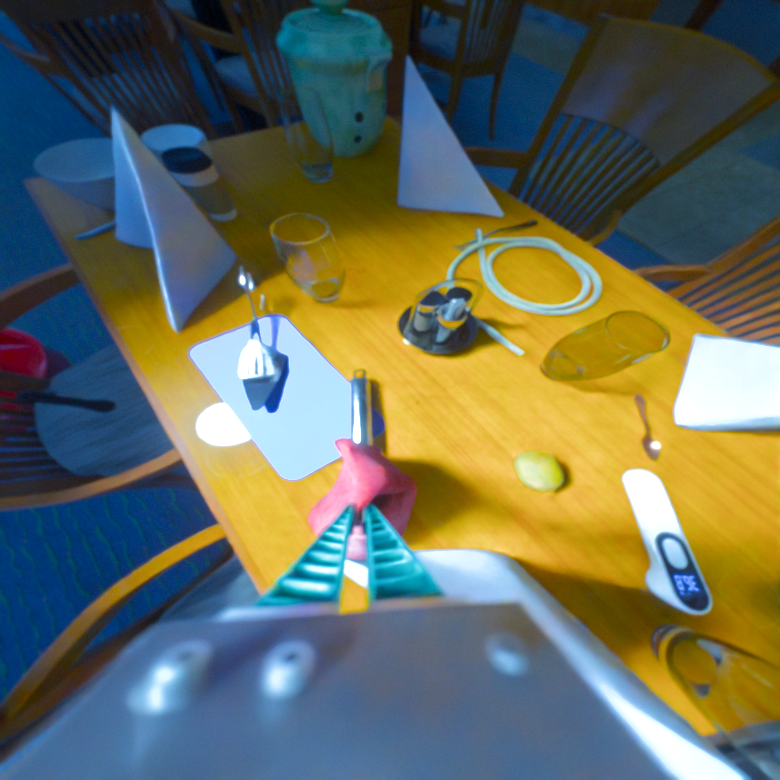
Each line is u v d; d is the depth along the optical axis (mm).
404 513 238
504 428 349
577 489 322
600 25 593
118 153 296
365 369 375
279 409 343
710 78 551
